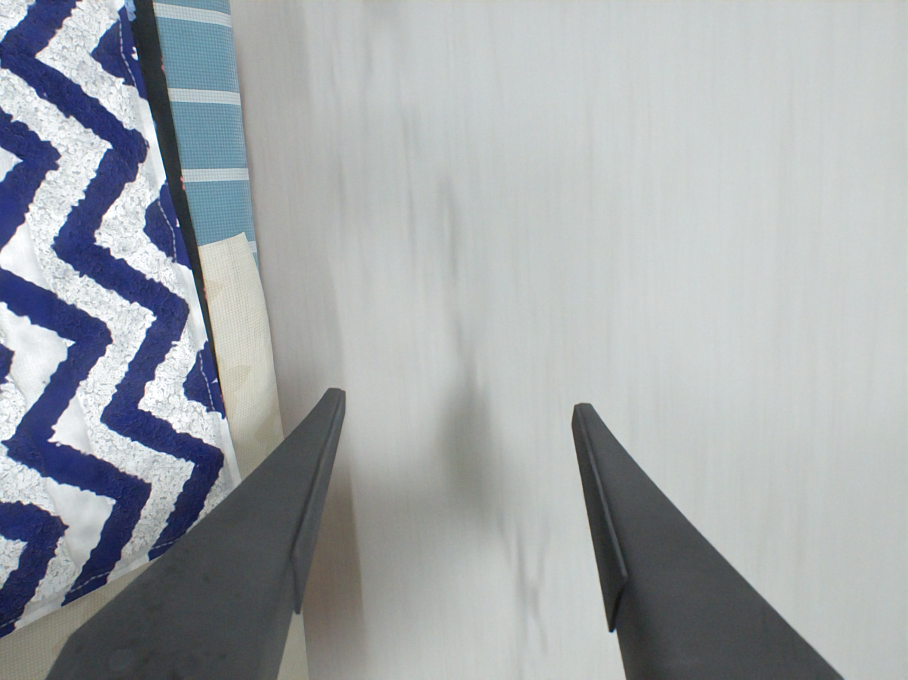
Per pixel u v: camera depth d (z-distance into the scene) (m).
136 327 0.306
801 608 0.262
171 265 0.314
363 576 0.452
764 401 0.258
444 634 0.407
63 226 0.283
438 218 0.353
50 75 0.277
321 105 0.400
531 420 0.335
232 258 0.345
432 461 0.388
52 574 0.291
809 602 0.259
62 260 0.283
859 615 0.248
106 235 0.295
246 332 0.353
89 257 0.290
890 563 0.238
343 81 0.384
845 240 0.231
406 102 0.355
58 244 0.282
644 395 0.291
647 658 0.128
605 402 0.305
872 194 0.223
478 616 0.384
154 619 0.125
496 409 0.349
